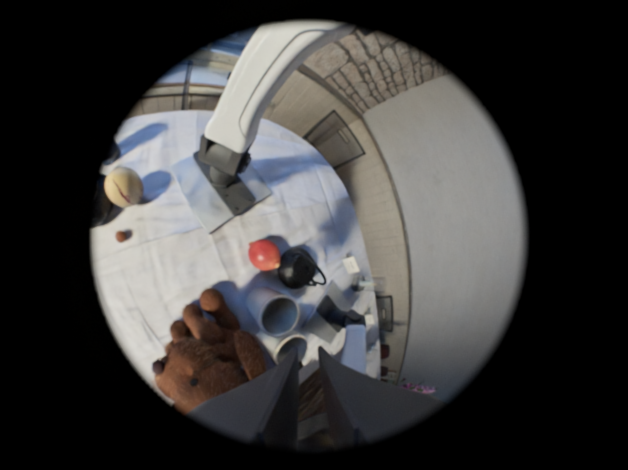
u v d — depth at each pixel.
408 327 1.163
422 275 1.022
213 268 0.225
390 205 1.069
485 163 0.329
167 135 0.143
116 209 0.077
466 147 0.408
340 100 0.661
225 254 0.248
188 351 0.059
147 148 0.113
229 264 0.250
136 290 0.098
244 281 0.266
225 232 0.254
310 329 0.349
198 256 0.207
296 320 0.231
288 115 0.740
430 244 0.909
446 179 0.648
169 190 0.168
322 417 0.125
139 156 0.102
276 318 0.263
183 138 0.177
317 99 0.627
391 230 1.135
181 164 0.174
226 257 0.248
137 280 0.105
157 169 0.142
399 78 0.389
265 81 0.059
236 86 0.058
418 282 1.067
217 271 0.230
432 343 0.953
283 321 0.245
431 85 0.321
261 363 0.090
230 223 0.264
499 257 0.371
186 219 0.196
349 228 0.610
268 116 0.687
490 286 0.439
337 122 0.957
